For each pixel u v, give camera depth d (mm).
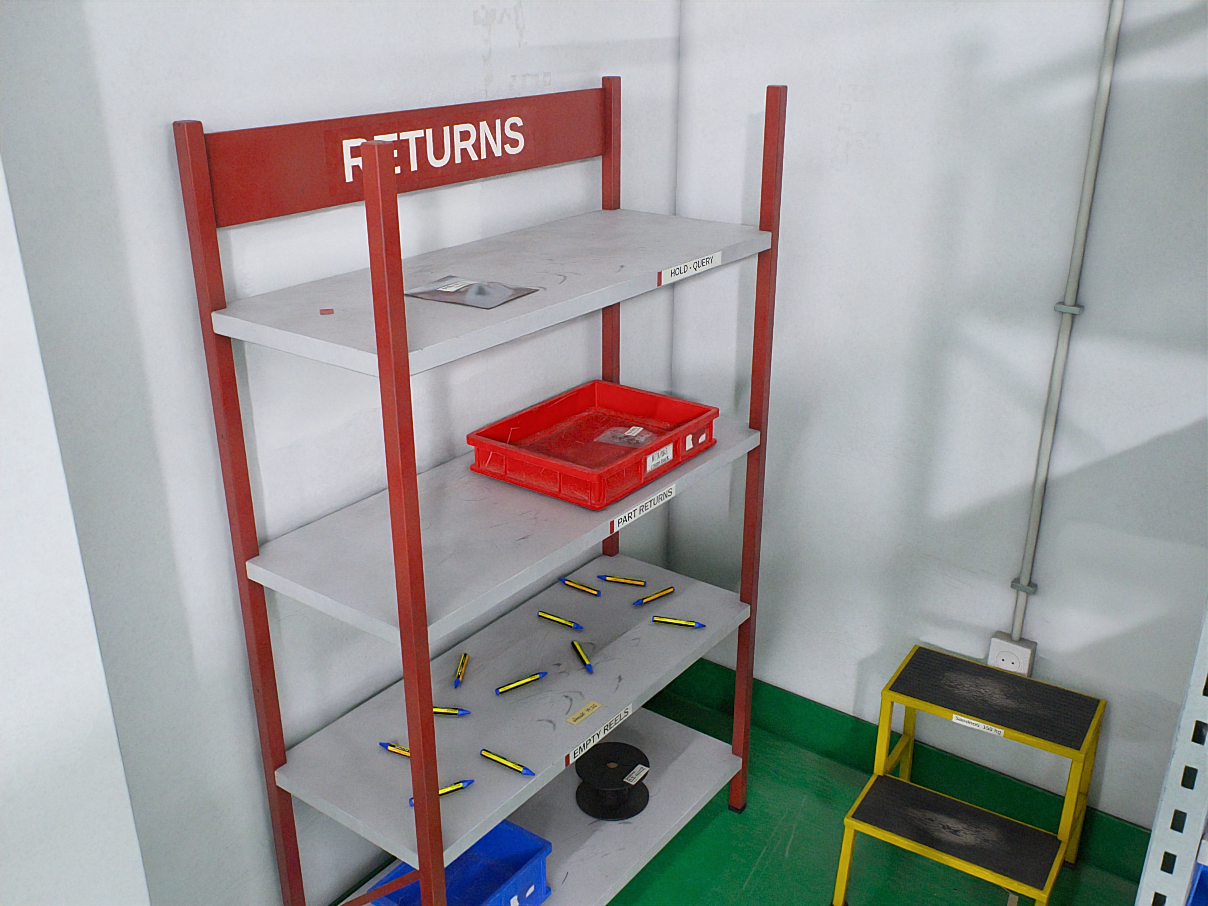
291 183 1703
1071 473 2269
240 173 1628
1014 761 2551
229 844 1968
